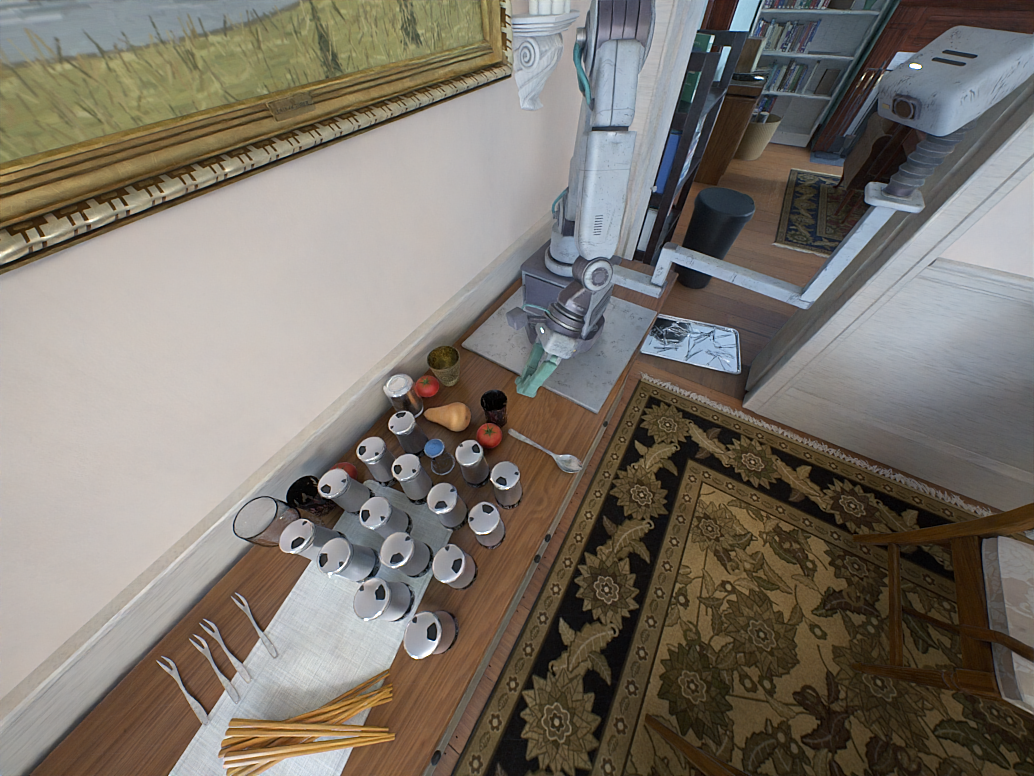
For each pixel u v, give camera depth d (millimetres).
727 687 1025
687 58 1119
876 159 2509
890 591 1042
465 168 725
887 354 1173
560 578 1222
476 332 939
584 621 1140
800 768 915
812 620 1121
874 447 1436
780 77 3685
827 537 1281
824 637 1092
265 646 518
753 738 955
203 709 475
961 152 858
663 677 1044
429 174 647
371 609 446
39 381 329
